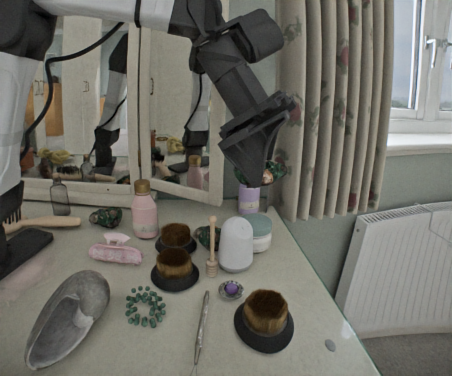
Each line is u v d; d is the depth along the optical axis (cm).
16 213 39.3
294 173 52.0
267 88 61.6
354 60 49.5
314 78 49.2
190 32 31.2
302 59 47.5
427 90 87.7
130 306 25.4
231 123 31.2
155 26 30.5
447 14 82.6
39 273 29.2
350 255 68.0
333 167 53.5
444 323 74.1
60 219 40.7
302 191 53.7
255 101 29.0
